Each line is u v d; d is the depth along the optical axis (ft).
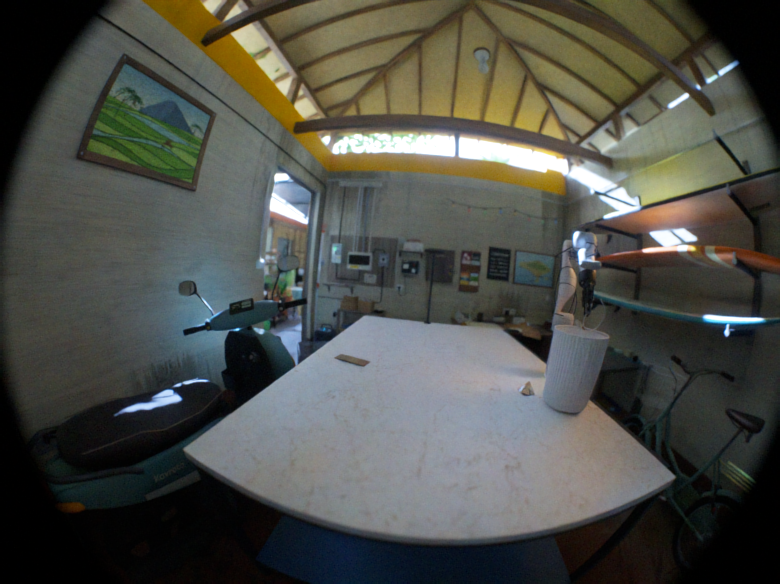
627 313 4.910
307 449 1.579
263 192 5.607
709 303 2.054
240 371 3.498
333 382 2.840
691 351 2.419
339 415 2.150
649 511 1.501
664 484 0.663
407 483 1.354
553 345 2.482
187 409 1.823
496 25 4.298
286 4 1.744
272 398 2.212
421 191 9.300
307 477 1.282
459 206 9.188
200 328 2.907
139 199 2.147
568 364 2.172
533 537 0.820
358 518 1.009
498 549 1.737
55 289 0.826
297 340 12.018
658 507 1.435
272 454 1.419
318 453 1.559
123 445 0.837
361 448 1.705
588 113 5.711
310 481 1.250
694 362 2.268
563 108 6.353
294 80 5.571
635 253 3.267
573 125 6.840
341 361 3.557
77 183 0.941
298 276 27.628
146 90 1.445
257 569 1.393
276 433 1.681
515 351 4.625
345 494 1.194
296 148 6.727
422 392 2.812
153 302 2.712
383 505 1.137
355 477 1.368
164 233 2.821
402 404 2.497
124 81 0.967
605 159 5.249
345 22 4.155
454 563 1.619
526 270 9.036
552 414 2.188
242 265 5.233
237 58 2.986
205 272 4.000
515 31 4.191
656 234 3.764
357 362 3.557
